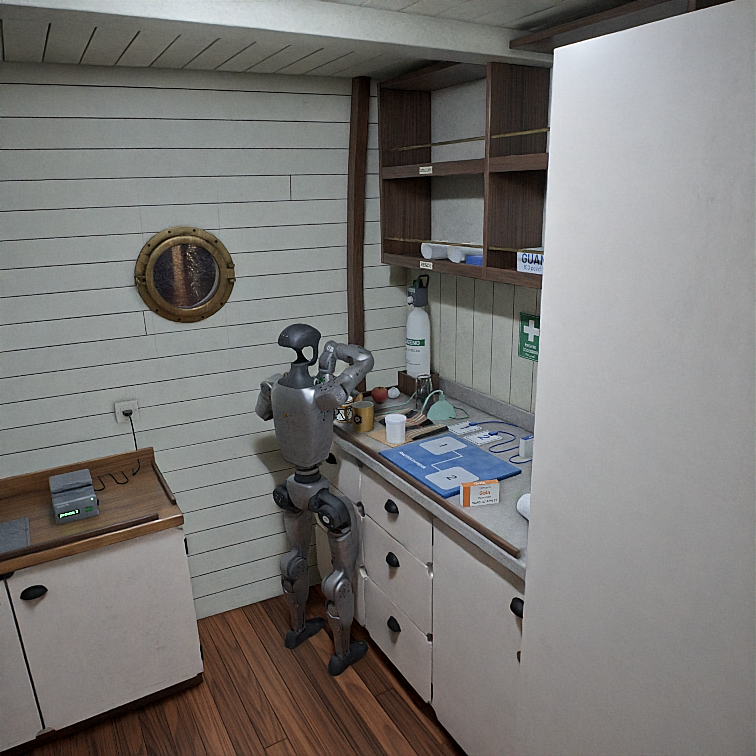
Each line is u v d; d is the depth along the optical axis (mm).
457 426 2205
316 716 2075
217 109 2103
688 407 878
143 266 2193
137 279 2167
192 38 1621
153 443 2400
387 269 2642
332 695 2162
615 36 874
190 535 2527
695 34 774
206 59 1876
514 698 1541
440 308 2514
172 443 2433
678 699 980
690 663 949
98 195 2057
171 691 2176
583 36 1503
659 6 1257
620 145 900
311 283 2510
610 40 882
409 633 1997
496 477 1784
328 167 2364
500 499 1684
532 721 1338
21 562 1712
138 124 2019
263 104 2161
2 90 1819
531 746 1357
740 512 835
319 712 2091
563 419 1101
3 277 2022
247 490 2603
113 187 2068
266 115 2182
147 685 2041
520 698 1363
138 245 2171
